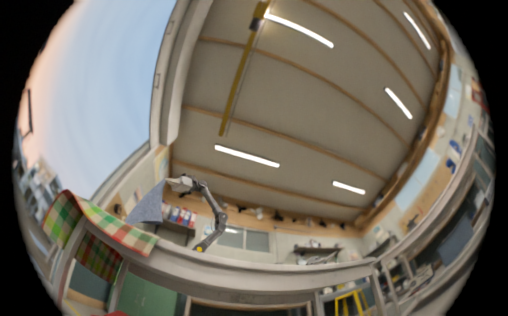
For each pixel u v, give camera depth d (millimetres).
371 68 1783
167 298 1036
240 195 3375
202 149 2748
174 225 2145
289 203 3521
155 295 996
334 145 2671
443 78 980
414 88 1664
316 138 2606
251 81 2102
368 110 2135
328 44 1632
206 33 1642
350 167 2948
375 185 3270
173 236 2168
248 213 3174
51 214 126
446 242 355
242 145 2705
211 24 1559
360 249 3034
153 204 569
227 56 1877
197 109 2218
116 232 290
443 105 1312
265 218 3234
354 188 3200
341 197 3457
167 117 1733
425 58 1126
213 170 2983
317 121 2430
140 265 586
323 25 1505
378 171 3012
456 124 951
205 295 644
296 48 1785
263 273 427
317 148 2609
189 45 1380
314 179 3122
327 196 3418
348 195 3428
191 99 2233
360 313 711
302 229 3274
